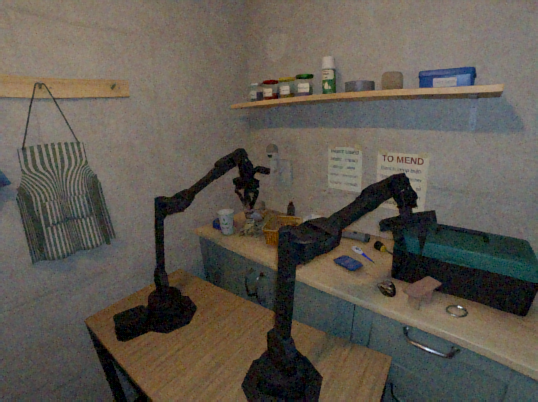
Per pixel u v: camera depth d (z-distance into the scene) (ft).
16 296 2.612
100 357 2.920
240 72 4.615
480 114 2.521
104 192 3.057
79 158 2.812
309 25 3.648
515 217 2.498
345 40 3.350
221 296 3.334
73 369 3.141
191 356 2.370
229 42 4.314
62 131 2.743
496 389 1.780
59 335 2.974
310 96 3.220
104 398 3.502
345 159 3.803
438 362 2.044
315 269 2.972
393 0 2.804
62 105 2.697
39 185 2.508
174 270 4.215
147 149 3.596
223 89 4.407
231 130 4.689
